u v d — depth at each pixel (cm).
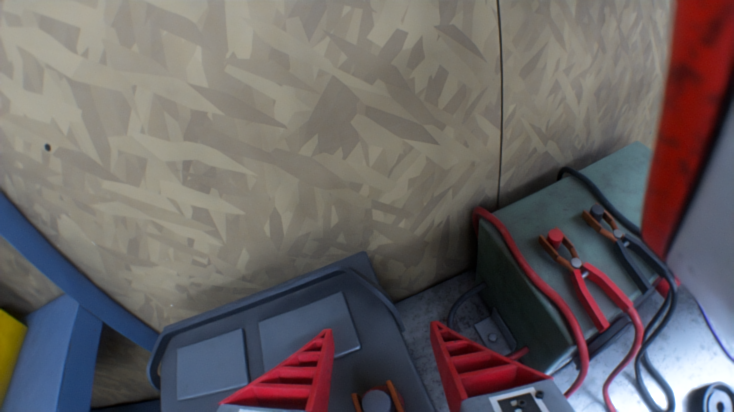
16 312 20.7
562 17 23.5
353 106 23.9
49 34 10.3
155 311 30.2
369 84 23.1
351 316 23.4
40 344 17.3
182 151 20.8
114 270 24.5
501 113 29.5
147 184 21.1
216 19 15.9
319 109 23.1
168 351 23.8
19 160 13.6
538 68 26.9
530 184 38.5
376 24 20.0
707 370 22.2
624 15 24.8
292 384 10.8
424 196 33.1
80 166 17.2
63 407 13.1
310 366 13.3
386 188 30.6
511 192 38.0
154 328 32.1
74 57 12.4
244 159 23.4
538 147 34.4
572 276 24.0
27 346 17.2
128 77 15.5
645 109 38.1
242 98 20.3
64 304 20.9
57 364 15.4
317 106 22.9
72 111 14.5
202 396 19.9
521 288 27.7
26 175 14.6
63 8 10.0
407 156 28.9
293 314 24.2
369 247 35.3
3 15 7.6
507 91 27.6
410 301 43.8
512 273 28.7
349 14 18.9
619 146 41.5
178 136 19.9
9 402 12.2
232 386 20.2
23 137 12.9
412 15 20.3
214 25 16.1
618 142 40.7
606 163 33.9
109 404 42.9
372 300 24.5
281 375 11.9
